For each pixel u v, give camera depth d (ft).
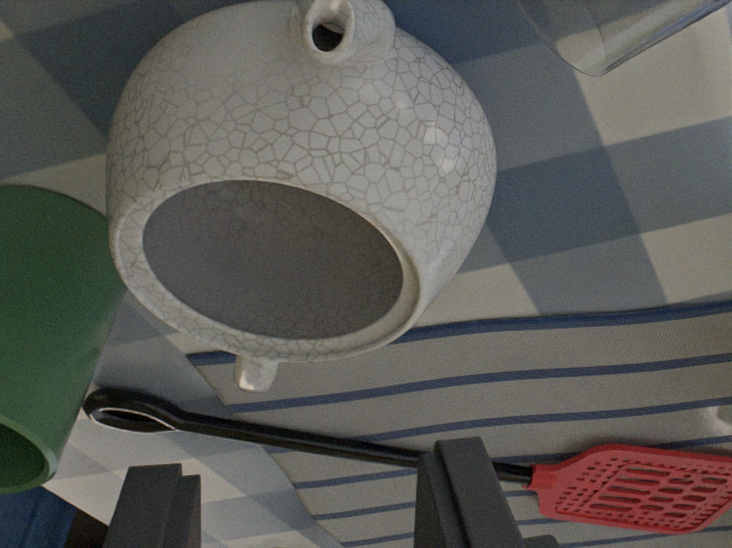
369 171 0.775
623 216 1.215
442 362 1.413
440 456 0.306
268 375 0.974
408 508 1.778
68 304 1.007
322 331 0.959
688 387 1.540
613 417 1.588
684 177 1.174
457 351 1.394
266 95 0.762
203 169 0.726
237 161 0.729
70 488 1.629
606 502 1.763
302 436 1.504
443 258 0.858
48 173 1.063
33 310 0.963
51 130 1.017
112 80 0.977
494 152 0.956
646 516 1.832
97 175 1.073
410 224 0.800
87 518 7.060
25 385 0.910
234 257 1.024
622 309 1.364
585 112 1.078
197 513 0.273
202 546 1.849
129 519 0.243
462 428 1.567
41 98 0.984
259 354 0.901
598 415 1.578
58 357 0.966
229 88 0.763
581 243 1.246
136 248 0.797
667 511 1.819
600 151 1.126
